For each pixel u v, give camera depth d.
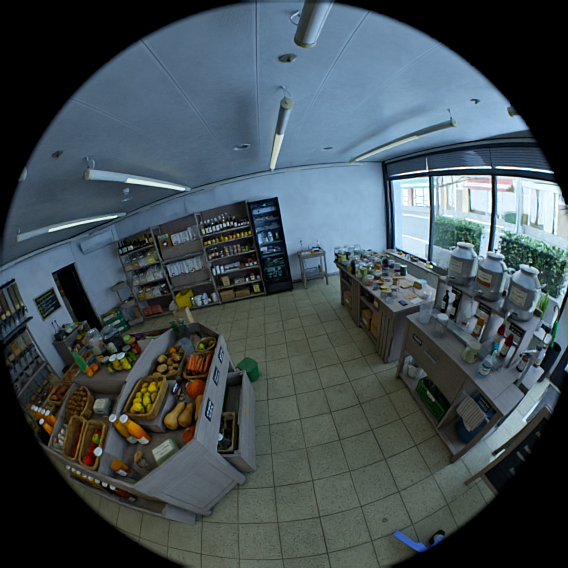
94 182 1.216
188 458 0.749
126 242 3.703
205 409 0.996
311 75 0.722
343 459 1.234
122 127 0.704
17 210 0.571
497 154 1.210
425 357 1.334
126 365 1.092
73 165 0.736
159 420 0.919
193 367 1.367
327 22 0.307
